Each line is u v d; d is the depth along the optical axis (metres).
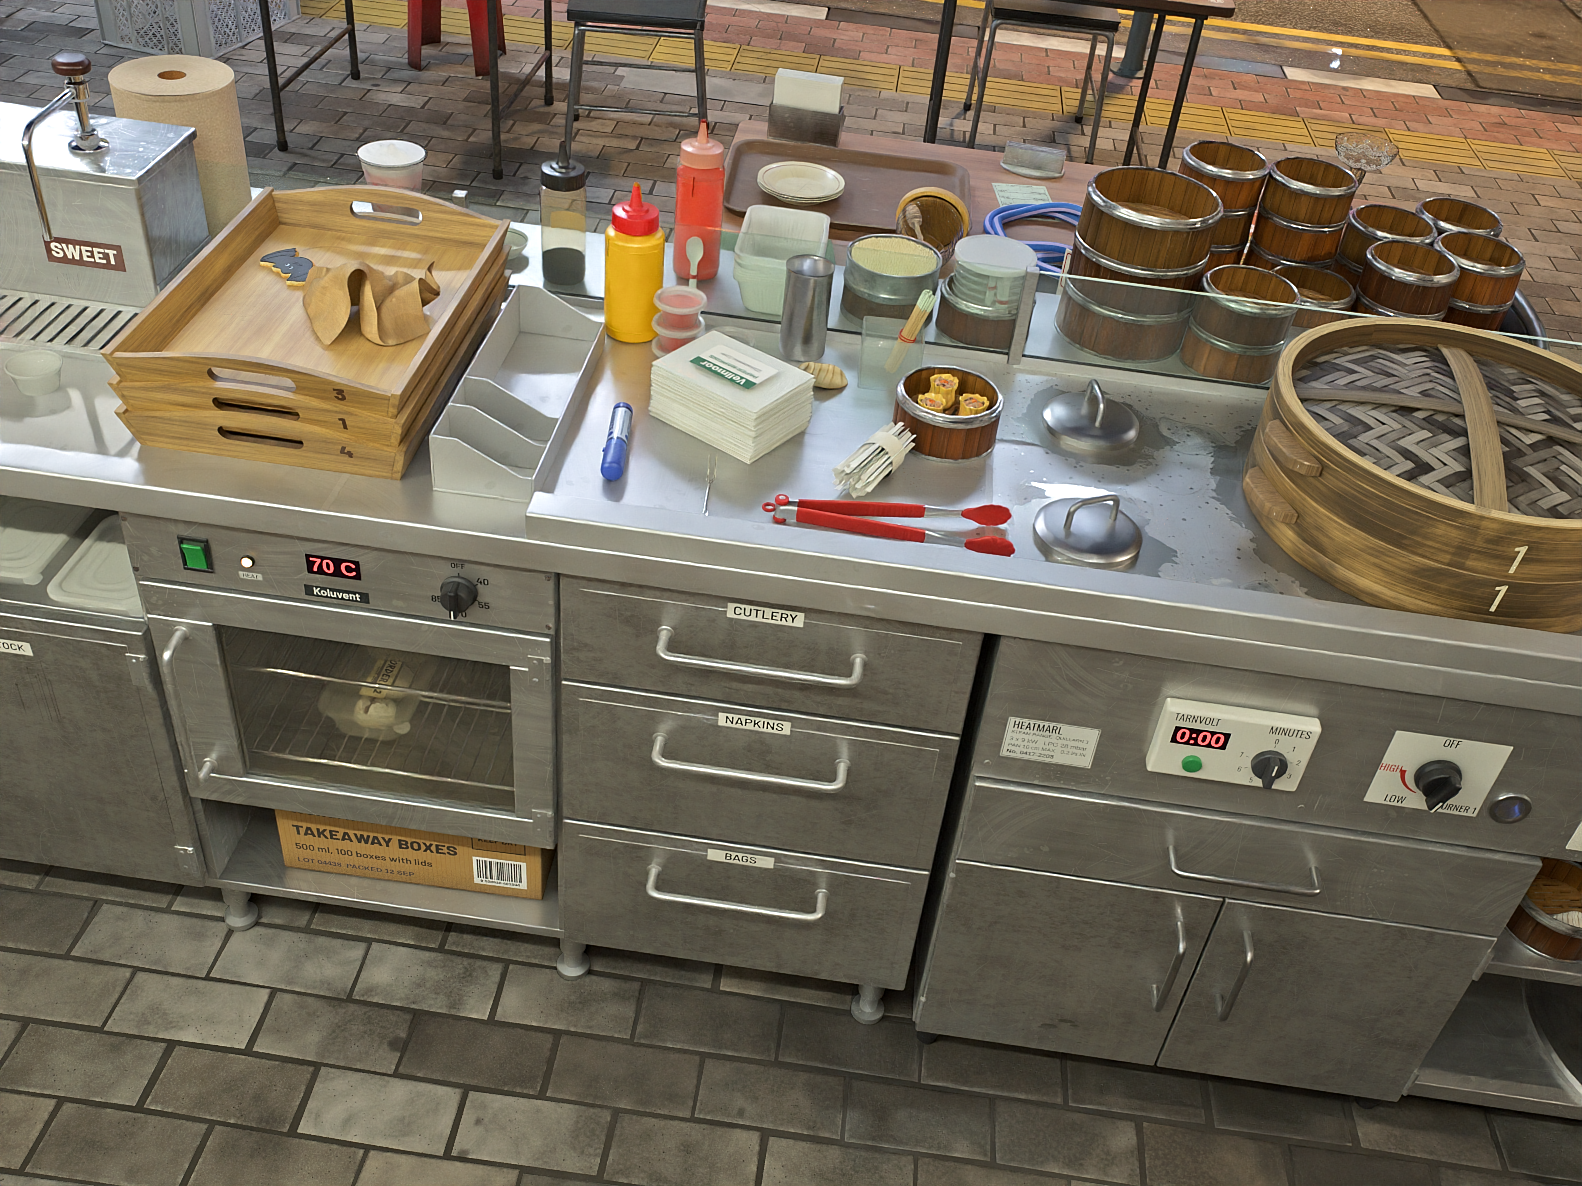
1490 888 1.729
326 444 1.590
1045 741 1.674
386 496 1.600
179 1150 1.883
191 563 1.654
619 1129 1.962
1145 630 1.546
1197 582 1.613
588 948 2.189
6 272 1.842
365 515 1.570
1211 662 1.563
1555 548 1.509
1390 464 1.594
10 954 2.089
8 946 2.101
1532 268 4.498
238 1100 1.944
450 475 1.601
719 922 1.944
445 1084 1.993
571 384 1.811
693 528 1.547
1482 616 1.567
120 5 5.177
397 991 2.099
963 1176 1.954
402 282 1.754
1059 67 5.593
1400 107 5.581
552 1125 1.958
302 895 2.041
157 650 1.744
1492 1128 2.090
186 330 1.678
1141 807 1.711
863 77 5.292
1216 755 1.630
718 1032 2.094
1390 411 1.672
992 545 1.598
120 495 1.585
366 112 4.619
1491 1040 2.065
